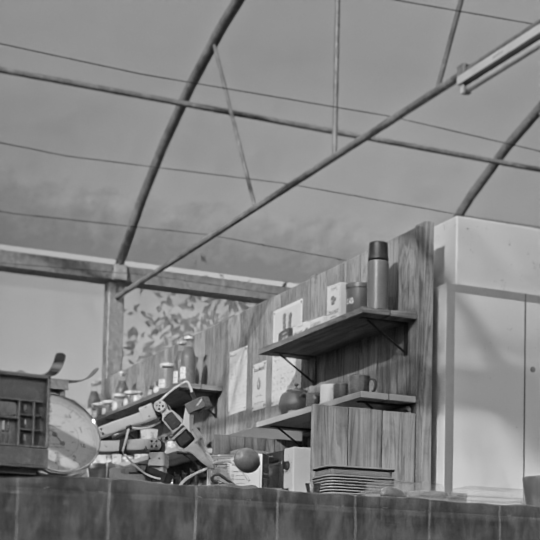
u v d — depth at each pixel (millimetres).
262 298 8953
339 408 4867
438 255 5227
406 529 2582
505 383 5147
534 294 5250
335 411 4859
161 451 2919
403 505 2582
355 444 4885
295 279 9039
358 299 5150
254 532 2452
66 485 2314
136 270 8572
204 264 8755
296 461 4934
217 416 6728
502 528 2671
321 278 5762
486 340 5123
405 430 4973
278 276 8983
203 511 2414
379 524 2558
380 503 2563
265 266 8889
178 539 2391
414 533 2589
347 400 5001
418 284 5032
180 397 6897
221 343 6729
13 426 2269
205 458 2906
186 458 6874
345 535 2528
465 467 5053
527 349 5197
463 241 5129
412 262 5079
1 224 8146
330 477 3360
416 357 5017
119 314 8565
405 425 4975
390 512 2570
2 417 2252
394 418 4957
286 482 4970
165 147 7894
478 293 5119
